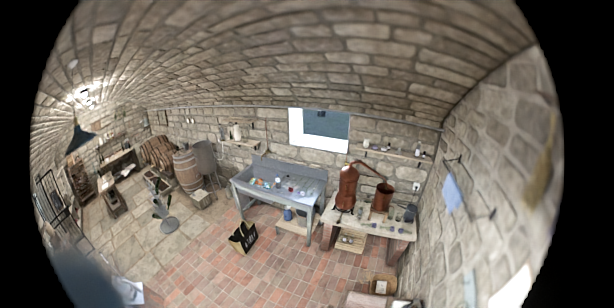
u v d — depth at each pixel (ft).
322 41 3.114
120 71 3.414
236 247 7.131
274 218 9.827
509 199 1.098
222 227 8.996
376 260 6.826
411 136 5.729
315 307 5.076
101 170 10.312
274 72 5.327
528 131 0.674
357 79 4.560
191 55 4.027
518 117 0.909
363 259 7.004
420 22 1.590
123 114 12.089
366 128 6.487
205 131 10.911
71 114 3.682
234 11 2.093
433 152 5.512
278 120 8.095
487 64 1.401
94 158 9.257
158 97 10.133
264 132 8.666
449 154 4.078
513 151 1.113
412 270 4.440
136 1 0.804
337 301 5.237
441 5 0.974
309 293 5.693
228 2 1.799
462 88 2.734
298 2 1.871
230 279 6.119
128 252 5.716
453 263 2.219
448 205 2.746
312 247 7.941
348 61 3.759
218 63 4.806
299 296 5.585
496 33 0.609
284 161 8.806
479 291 0.911
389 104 5.342
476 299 0.847
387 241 7.741
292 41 3.342
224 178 11.905
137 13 1.092
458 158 3.313
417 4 1.188
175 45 3.097
